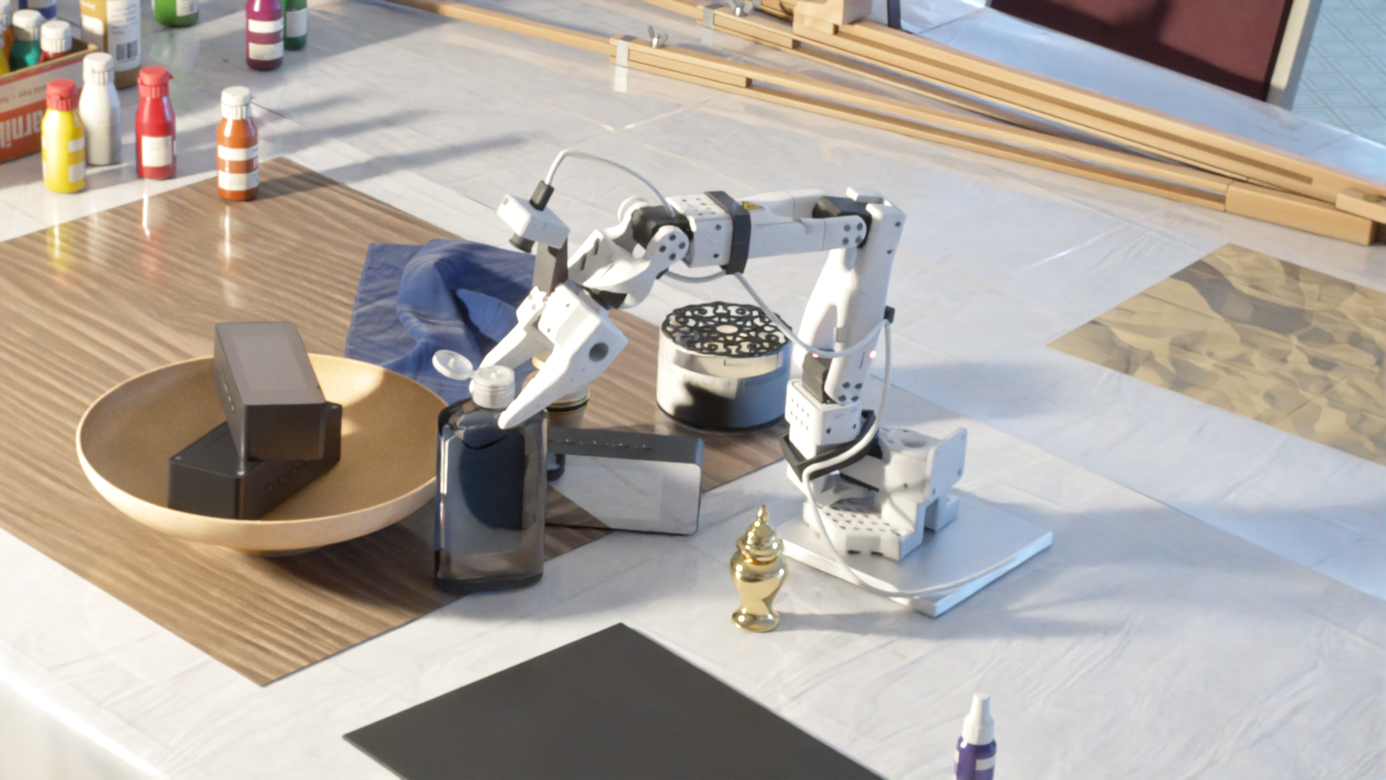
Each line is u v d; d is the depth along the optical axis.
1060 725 2.141
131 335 2.596
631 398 2.540
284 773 2.042
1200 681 2.200
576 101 3.110
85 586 2.238
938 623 2.253
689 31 3.302
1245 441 2.530
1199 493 2.448
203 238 2.774
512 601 2.250
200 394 2.399
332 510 2.292
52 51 2.931
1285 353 2.677
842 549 2.311
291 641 2.184
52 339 2.582
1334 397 2.607
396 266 2.739
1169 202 2.960
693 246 2.178
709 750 2.085
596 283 2.178
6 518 2.316
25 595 2.223
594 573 2.291
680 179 2.949
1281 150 2.948
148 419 2.366
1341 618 2.288
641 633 2.220
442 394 2.521
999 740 2.120
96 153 2.898
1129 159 2.976
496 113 3.072
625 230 2.203
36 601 2.217
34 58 2.958
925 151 3.041
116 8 3.038
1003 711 2.153
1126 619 2.271
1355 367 2.660
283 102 3.069
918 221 2.890
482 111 3.075
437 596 2.248
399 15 3.302
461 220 2.840
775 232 2.201
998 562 2.310
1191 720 2.155
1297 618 2.284
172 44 3.195
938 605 2.254
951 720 2.140
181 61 3.153
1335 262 2.856
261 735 2.080
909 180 2.975
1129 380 2.618
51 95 2.807
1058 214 2.921
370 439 2.377
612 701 2.132
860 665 2.197
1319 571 2.344
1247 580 2.330
